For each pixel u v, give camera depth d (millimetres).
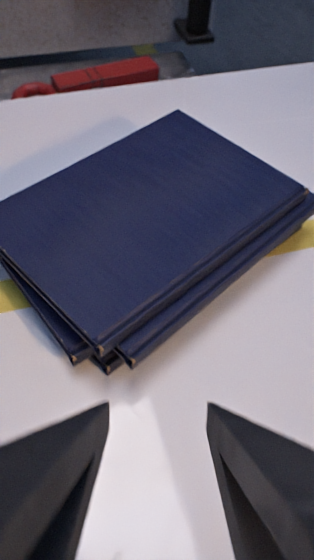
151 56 1044
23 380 281
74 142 425
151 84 491
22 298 317
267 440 104
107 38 1000
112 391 279
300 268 345
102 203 315
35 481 82
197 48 2160
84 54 2080
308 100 485
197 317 314
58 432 108
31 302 300
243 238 301
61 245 290
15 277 301
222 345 302
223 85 496
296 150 432
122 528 235
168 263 285
